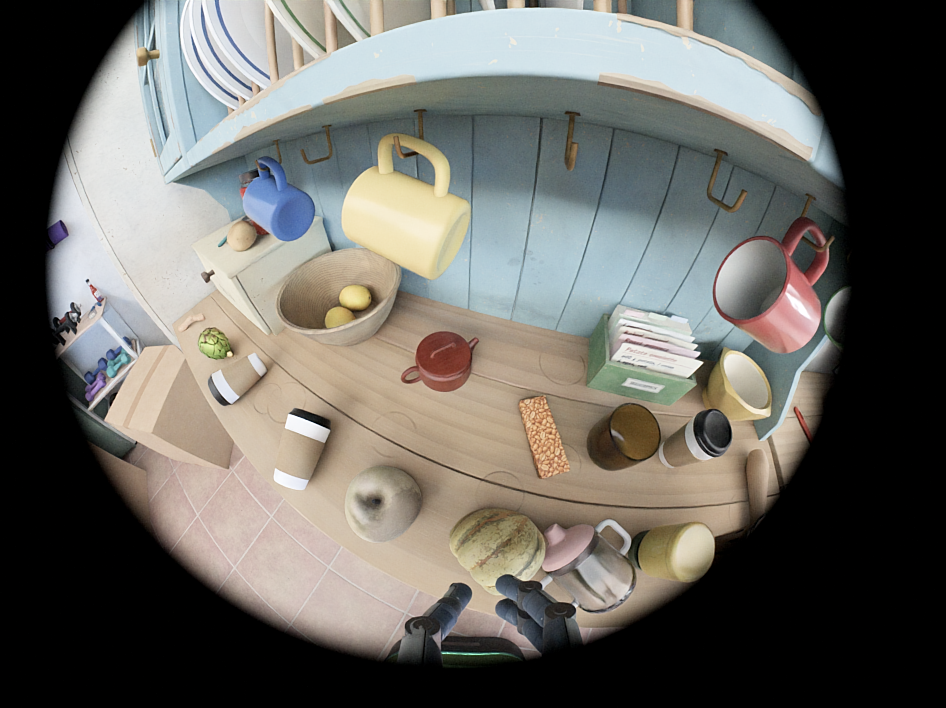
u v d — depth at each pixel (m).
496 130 0.275
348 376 0.351
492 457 0.245
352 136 0.360
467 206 0.183
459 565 0.131
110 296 0.571
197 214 0.454
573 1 0.058
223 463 0.614
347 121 0.203
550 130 0.249
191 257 0.457
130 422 0.305
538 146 0.267
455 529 0.144
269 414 0.273
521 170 0.293
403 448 0.258
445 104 0.131
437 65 0.052
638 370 0.254
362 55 0.056
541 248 0.344
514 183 0.307
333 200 0.466
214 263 0.327
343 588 0.327
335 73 0.062
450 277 0.453
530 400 0.299
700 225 0.213
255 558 0.319
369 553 0.137
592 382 0.305
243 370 0.286
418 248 0.166
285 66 0.160
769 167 0.053
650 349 0.244
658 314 0.283
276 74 0.138
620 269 0.304
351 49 0.056
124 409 0.328
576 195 0.280
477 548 0.111
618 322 0.301
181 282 0.433
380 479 0.178
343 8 0.084
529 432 0.259
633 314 0.298
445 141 0.310
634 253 0.282
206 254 0.362
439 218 0.161
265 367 0.339
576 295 0.361
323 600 0.260
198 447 0.522
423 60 0.052
